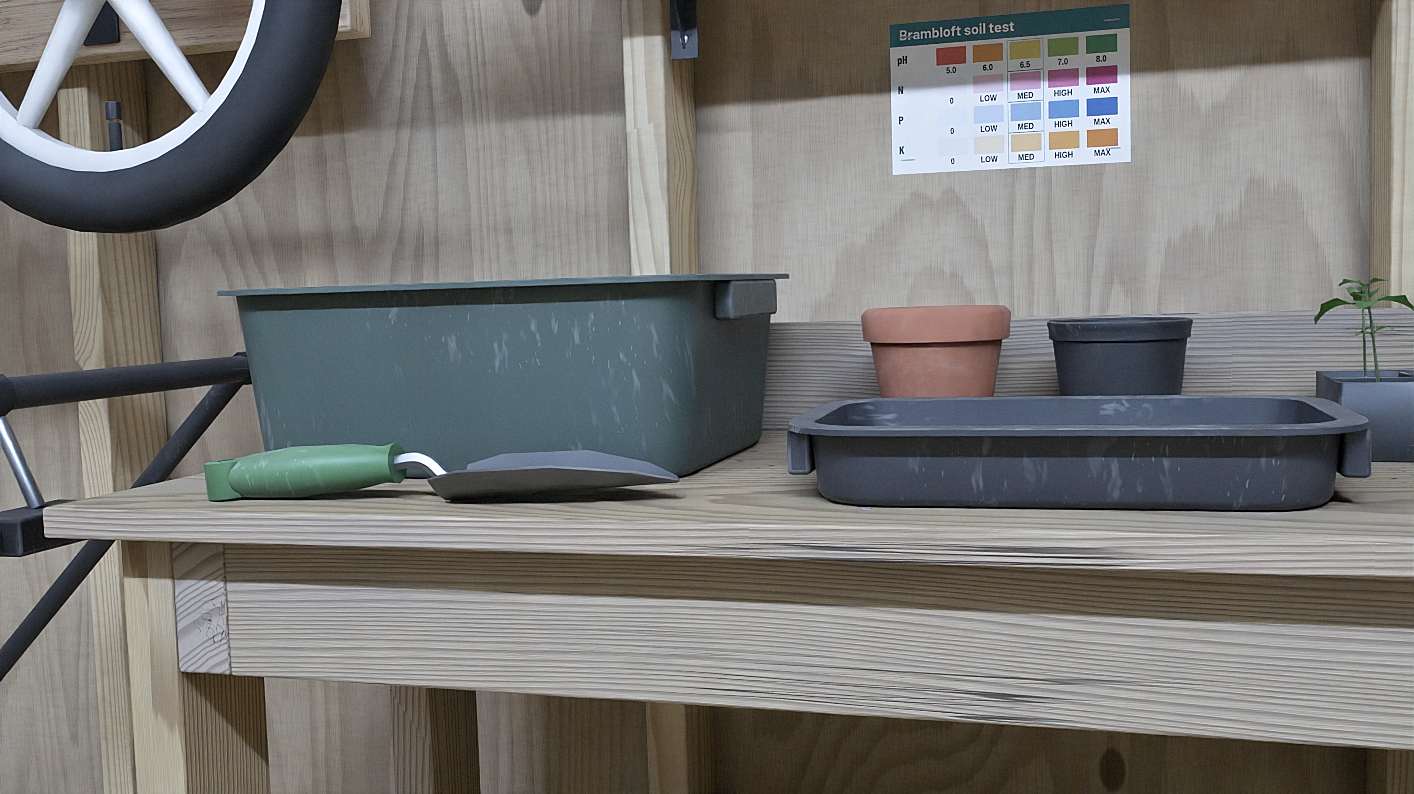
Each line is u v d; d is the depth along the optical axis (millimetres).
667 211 1170
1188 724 669
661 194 1169
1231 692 662
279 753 1439
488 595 778
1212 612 662
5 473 1517
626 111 1173
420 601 792
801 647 725
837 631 718
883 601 710
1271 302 1115
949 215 1186
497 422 877
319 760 1425
